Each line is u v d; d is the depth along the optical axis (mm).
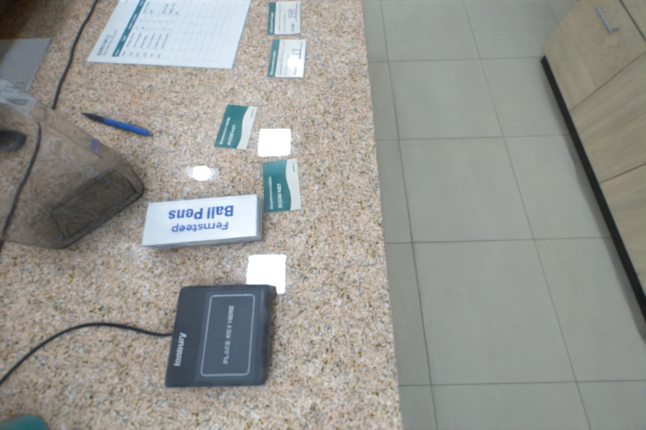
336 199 377
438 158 1418
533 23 1766
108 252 355
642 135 1059
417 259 1231
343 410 289
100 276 344
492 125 1487
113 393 298
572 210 1304
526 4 1833
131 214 374
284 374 302
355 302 328
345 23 503
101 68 472
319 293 332
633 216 1098
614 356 1082
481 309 1152
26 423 276
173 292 336
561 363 1076
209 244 353
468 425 1009
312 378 300
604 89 1201
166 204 348
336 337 315
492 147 1437
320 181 387
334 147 407
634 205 1094
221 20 510
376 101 1559
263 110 434
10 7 534
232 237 331
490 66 1640
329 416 288
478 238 1262
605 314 1137
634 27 1076
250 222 337
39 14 526
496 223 1287
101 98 448
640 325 1120
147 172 397
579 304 1153
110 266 348
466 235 1268
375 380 299
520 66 1636
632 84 1089
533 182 1360
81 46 492
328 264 345
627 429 997
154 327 322
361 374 301
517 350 1094
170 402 294
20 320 327
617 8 1138
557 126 1478
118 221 370
